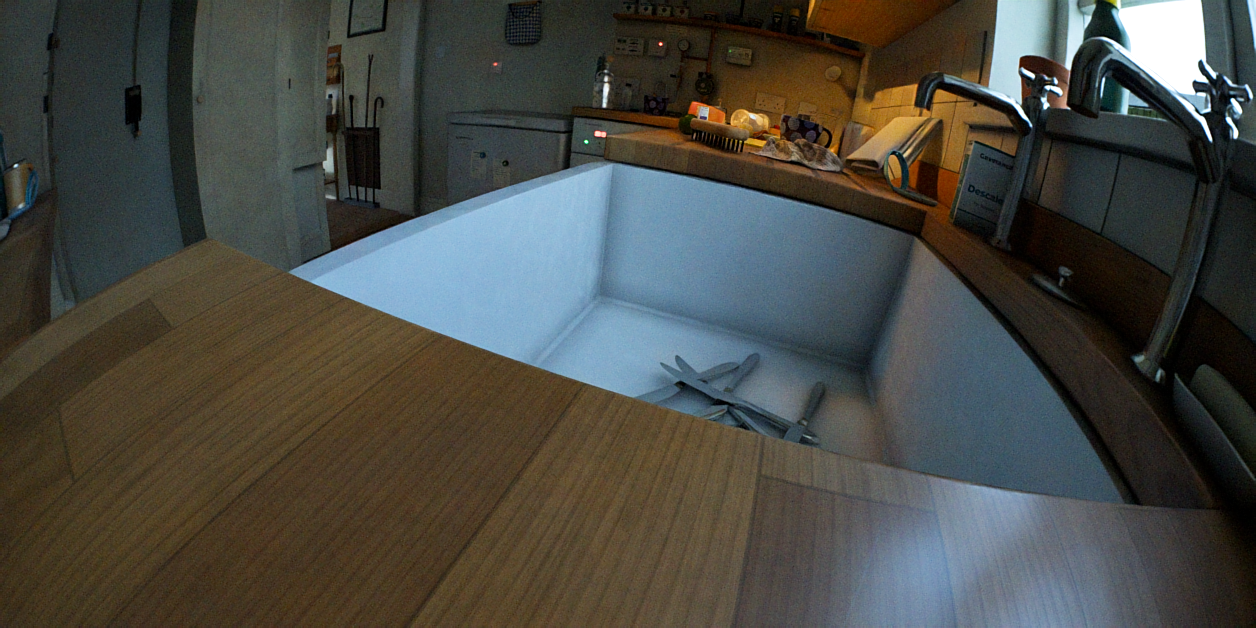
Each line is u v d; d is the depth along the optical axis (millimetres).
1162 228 162
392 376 91
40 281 87
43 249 114
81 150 637
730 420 498
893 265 566
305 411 75
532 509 67
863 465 83
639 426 89
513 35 2236
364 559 51
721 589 57
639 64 2059
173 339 81
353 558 51
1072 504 66
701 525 68
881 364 570
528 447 80
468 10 2343
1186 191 125
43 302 86
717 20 1940
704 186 616
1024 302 267
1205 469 58
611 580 57
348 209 3135
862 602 54
